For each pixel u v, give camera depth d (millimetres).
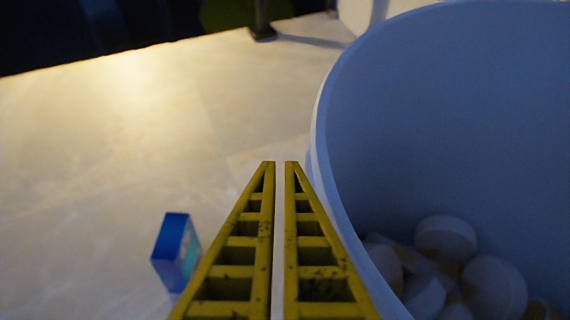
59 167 624
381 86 289
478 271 414
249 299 76
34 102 734
